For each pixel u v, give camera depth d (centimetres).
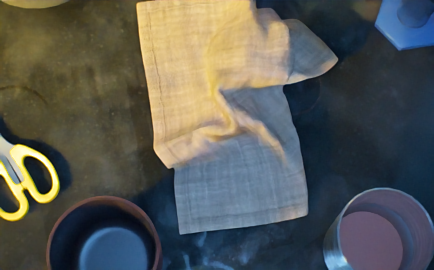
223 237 58.4
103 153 60.3
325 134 61.0
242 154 60.0
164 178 59.8
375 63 62.8
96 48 63.0
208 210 58.9
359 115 61.5
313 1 64.4
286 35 58.3
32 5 59.8
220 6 63.9
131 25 63.7
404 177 60.0
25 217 58.8
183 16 63.8
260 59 57.6
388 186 59.8
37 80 62.1
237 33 59.5
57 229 50.8
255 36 58.7
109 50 63.0
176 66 62.3
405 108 61.7
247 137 59.5
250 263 57.9
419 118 61.4
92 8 64.1
